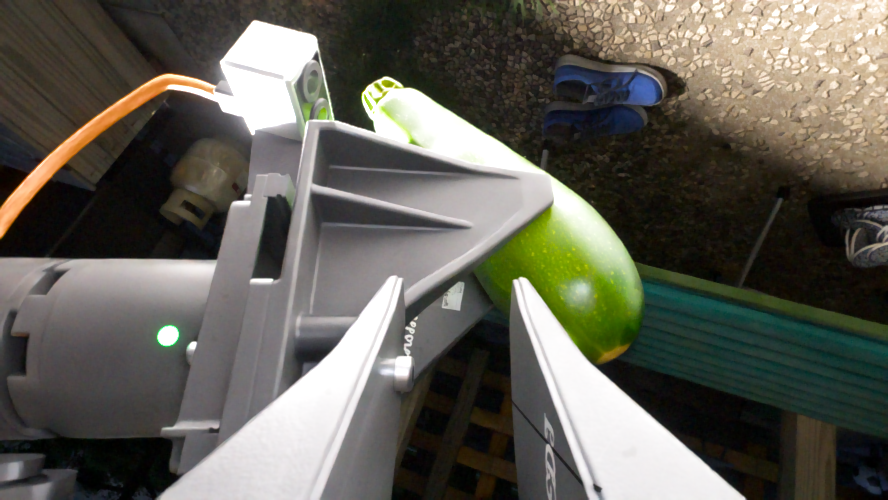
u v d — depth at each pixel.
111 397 0.131
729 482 5.616
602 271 0.148
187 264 0.150
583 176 1.700
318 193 0.130
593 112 1.368
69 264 0.147
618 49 1.218
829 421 1.640
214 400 0.116
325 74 1.695
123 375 0.130
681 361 1.624
